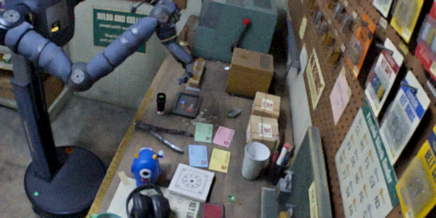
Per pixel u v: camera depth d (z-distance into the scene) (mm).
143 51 2337
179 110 1284
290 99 1493
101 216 733
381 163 512
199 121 1258
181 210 918
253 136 1119
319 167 729
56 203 1514
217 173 1062
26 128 1388
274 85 1567
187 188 961
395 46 538
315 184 688
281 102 1460
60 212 1479
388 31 575
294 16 1669
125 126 2485
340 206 644
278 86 1488
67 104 2555
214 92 1432
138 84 2523
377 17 635
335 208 667
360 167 592
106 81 2539
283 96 1503
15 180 1825
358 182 584
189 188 963
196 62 1547
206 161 1094
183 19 2168
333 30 951
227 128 1250
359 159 606
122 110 2630
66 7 1116
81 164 1772
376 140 551
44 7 991
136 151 1073
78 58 2435
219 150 1147
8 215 1598
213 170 1069
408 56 485
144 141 1119
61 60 889
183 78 1052
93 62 914
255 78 1388
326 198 654
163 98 1197
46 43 884
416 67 455
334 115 816
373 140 563
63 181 1642
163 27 964
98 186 1677
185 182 979
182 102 1324
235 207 961
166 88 1395
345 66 800
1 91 2273
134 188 891
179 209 919
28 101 1294
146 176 911
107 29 2254
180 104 1316
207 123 1257
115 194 914
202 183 987
